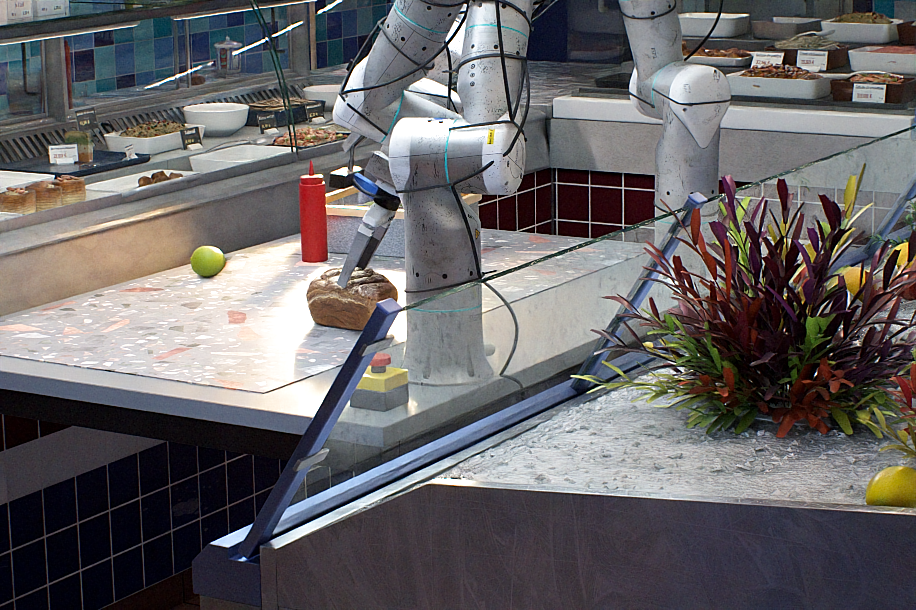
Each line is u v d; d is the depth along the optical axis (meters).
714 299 2.616
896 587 2.055
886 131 5.731
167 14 5.515
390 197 4.106
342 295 4.134
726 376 2.552
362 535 2.351
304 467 2.380
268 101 6.153
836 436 2.541
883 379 2.553
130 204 4.812
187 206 4.895
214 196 4.979
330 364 3.905
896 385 2.750
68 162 5.478
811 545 2.091
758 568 2.124
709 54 6.317
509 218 6.061
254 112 6.088
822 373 2.520
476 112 3.697
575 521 2.217
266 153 5.722
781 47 6.215
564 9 8.960
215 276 4.660
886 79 5.869
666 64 4.500
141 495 4.832
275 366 3.897
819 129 5.822
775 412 2.575
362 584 2.363
